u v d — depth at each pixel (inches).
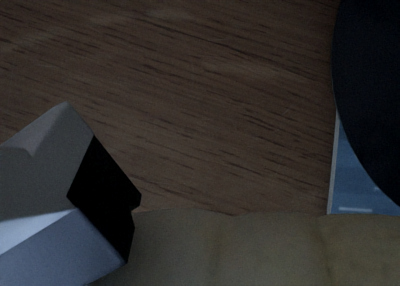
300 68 10.59
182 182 10.55
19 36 10.45
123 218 2.25
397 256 2.36
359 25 10.23
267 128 10.58
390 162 10.26
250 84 10.57
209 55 10.55
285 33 10.58
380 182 10.26
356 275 2.32
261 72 10.58
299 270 2.37
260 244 2.55
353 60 10.23
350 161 10.33
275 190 10.59
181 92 10.54
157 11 10.52
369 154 10.25
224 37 10.55
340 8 10.22
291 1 10.58
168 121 10.53
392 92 10.26
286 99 10.59
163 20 10.52
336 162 10.32
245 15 10.56
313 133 10.61
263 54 10.57
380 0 10.24
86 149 2.28
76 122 2.33
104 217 2.11
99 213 2.09
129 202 2.39
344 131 10.26
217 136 10.56
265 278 2.35
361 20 10.24
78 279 2.12
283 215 2.88
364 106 10.24
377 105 10.25
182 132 10.54
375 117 10.25
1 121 10.45
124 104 10.51
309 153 10.61
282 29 10.58
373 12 10.24
